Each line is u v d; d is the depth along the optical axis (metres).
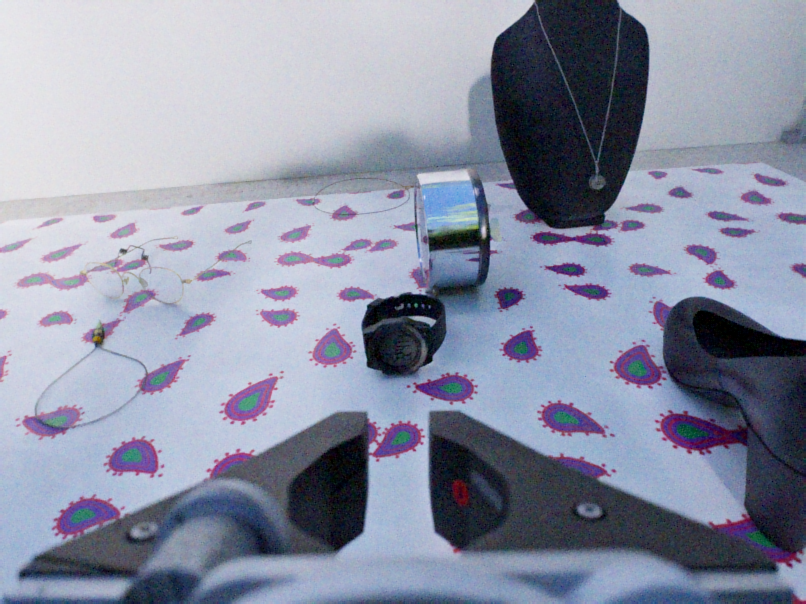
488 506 0.102
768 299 0.463
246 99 0.780
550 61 0.548
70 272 0.595
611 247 0.568
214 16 0.718
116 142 0.801
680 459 0.318
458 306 0.484
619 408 0.359
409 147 0.834
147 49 0.735
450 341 0.438
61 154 0.805
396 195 0.747
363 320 0.418
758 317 0.440
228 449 0.348
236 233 0.663
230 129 0.802
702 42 0.776
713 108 0.831
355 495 0.121
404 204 0.715
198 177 0.839
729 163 0.785
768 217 0.610
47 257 0.635
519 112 0.561
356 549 0.281
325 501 0.111
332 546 0.114
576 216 0.603
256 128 0.803
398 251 0.590
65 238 0.684
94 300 0.535
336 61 0.759
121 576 0.065
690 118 0.837
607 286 0.498
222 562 0.052
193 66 0.751
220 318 0.490
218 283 0.551
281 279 0.550
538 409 0.363
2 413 0.392
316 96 0.784
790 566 0.257
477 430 0.124
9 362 0.449
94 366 0.437
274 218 0.699
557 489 0.090
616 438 0.336
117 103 0.771
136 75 0.752
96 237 0.680
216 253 0.615
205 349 0.449
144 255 0.601
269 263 0.584
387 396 0.384
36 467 0.344
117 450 0.353
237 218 0.707
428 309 0.459
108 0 0.700
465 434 0.121
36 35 0.716
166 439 0.359
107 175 0.828
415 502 0.304
